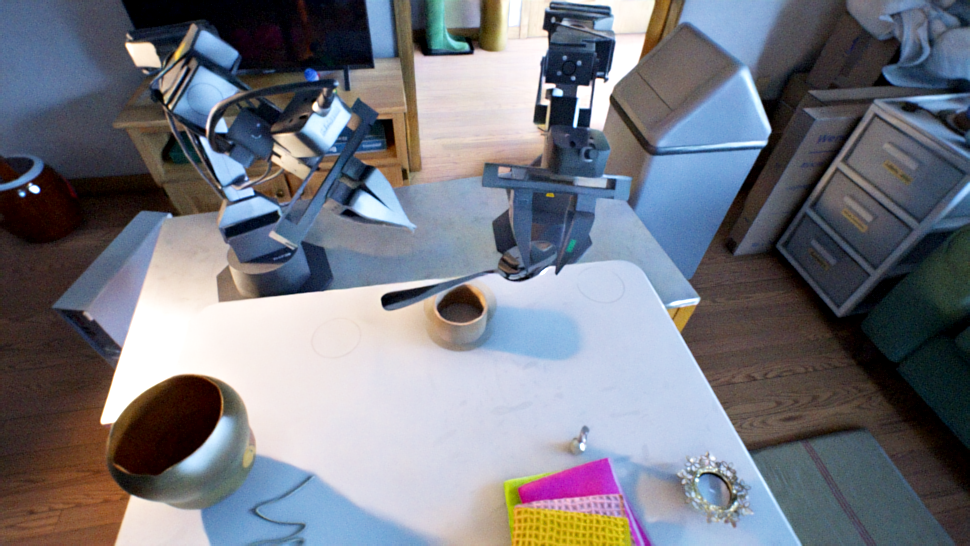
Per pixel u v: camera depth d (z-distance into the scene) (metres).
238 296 0.850
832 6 2.041
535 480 0.548
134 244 1.393
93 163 1.973
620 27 3.585
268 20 1.505
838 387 1.502
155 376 0.742
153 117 1.479
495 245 0.977
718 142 1.338
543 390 0.650
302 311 0.734
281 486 0.552
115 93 1.790
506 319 0.735
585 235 0.478
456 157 2.365
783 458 1.325
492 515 0.537
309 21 1.528
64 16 1.587
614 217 1.052
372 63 1.659
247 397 0.630
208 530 0.518
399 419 0.614
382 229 1.001
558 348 0.700
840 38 1.982
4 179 1.668
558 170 0.379
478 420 0.617
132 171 2.029
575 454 0.589
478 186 1.119
